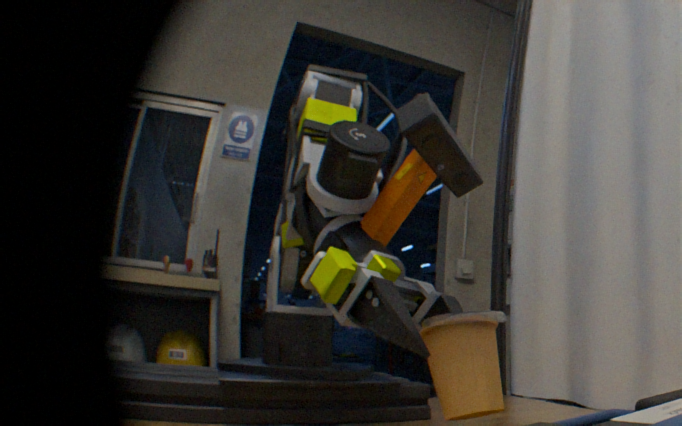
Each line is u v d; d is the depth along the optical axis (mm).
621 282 648
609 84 694
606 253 660
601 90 699
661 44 626
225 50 1162
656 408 259
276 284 412
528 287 775
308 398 387
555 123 787
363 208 346
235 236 1260
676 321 576
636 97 659
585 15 768
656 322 585
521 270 789
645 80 635
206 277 1027
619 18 705
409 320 298
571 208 744
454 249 2020
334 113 443
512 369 788
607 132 684
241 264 1277
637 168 645
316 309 450
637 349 622
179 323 1050
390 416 457
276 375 386
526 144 819
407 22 1831
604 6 722
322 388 401
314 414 390
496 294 769
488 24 2194
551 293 751
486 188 2170
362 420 431
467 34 2095
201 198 1156
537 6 864
